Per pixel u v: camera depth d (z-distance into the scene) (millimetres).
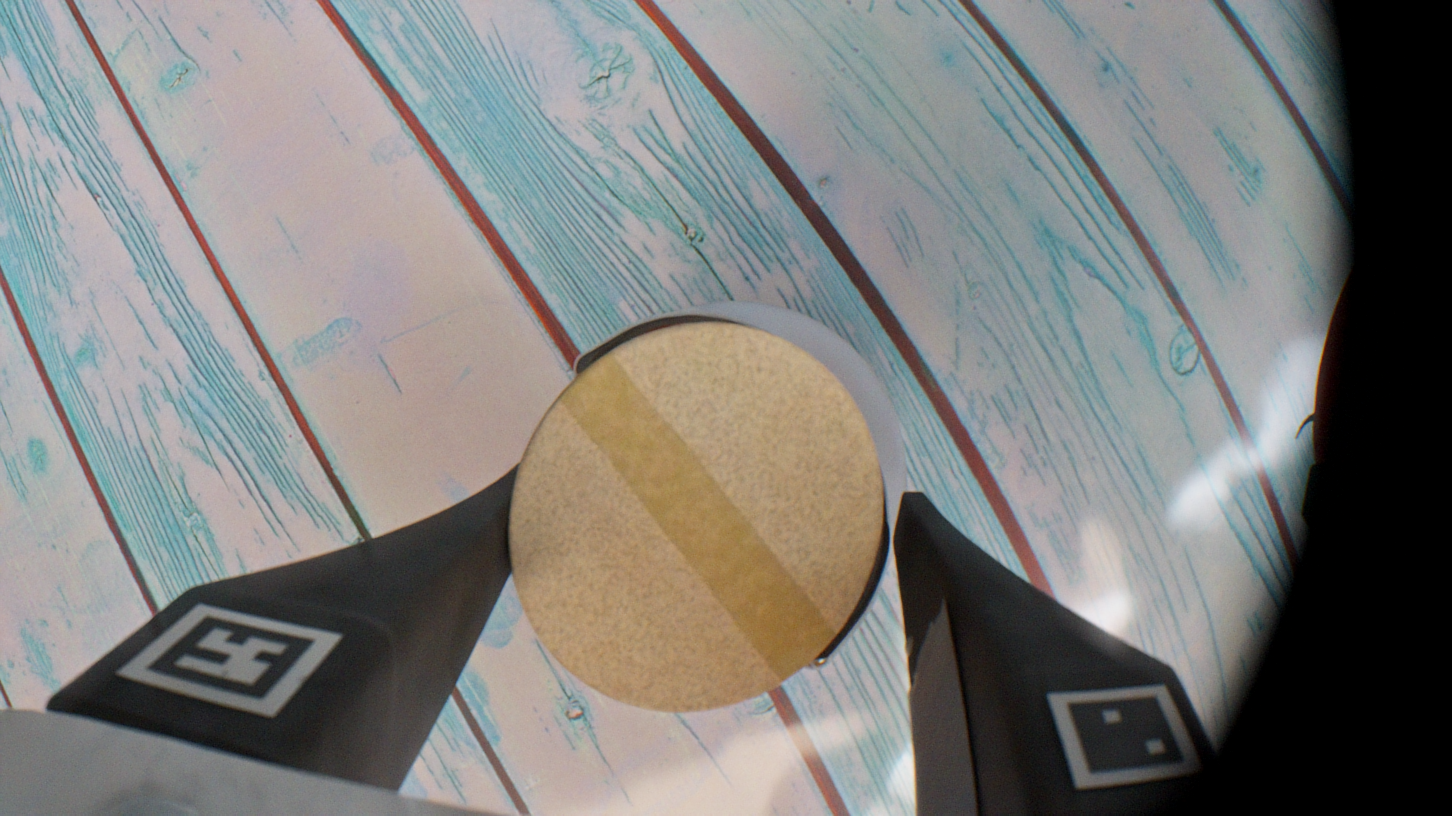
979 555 88
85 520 406
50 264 442
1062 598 215
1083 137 240
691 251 309
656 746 277
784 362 110
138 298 415
